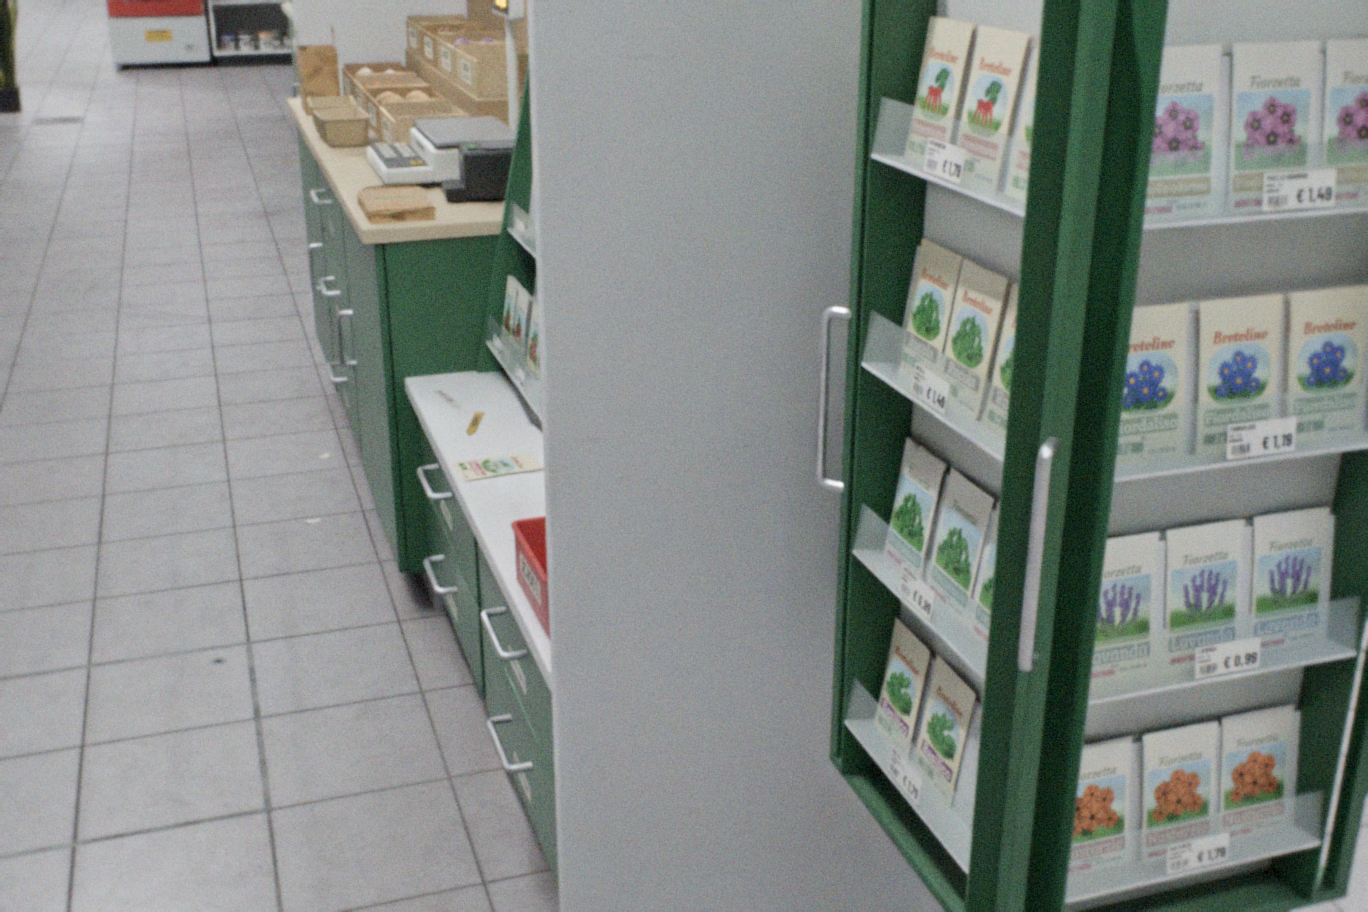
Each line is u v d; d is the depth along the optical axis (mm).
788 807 1998
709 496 1793
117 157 8067
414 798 2482
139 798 2481
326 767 2567
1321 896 1530
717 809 1962
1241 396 1306
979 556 1446
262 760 2586
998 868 1448
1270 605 1410
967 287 1409
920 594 1479
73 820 2424
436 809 2453
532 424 2657
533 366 2676
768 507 1824
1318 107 1240
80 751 2616
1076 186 1148
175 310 5247
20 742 2641
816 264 1730
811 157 1681
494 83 3444
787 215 1697
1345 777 1499
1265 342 1302
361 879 2282
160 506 3625
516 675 2184
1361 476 1378
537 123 1571
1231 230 1272
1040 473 1205
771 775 1970
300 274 5717
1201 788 1466
